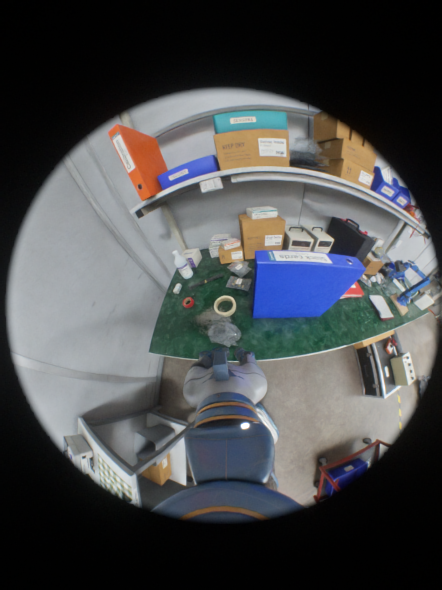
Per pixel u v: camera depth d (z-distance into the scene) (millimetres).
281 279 241
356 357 707
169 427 603
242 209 581
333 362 791
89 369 382
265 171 227
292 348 351
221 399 72
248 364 127
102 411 341
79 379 291
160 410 860
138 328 918
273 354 358
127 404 566
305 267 197
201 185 282
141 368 854
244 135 119
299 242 483
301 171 186
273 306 351
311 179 207
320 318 378
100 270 541
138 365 829
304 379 809
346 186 163
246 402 72
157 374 1041
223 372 97
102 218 452
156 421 642
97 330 510
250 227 478
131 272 856
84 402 256
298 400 717
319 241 440
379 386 320
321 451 324
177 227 643
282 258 204
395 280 299
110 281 639
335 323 346
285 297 300
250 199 517
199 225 689
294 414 652
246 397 78
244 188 459
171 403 904
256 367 124
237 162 208
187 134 173
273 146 137
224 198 522
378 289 335
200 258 747
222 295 544
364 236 278
